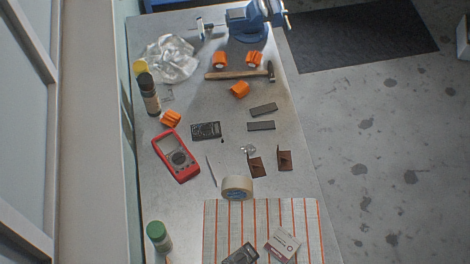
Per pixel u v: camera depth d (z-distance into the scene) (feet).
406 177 9.080
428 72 10.505
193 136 6.044
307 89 10.211
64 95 4.862
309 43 10.920
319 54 10.739
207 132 6.091
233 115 6.318
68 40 5.276
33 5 4.678
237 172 5.854
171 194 5.683
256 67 6.775
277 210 5.579
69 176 4.359
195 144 6.067
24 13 4.360
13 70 3.843
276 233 5.323
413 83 10.332
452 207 8.752
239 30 6.936
